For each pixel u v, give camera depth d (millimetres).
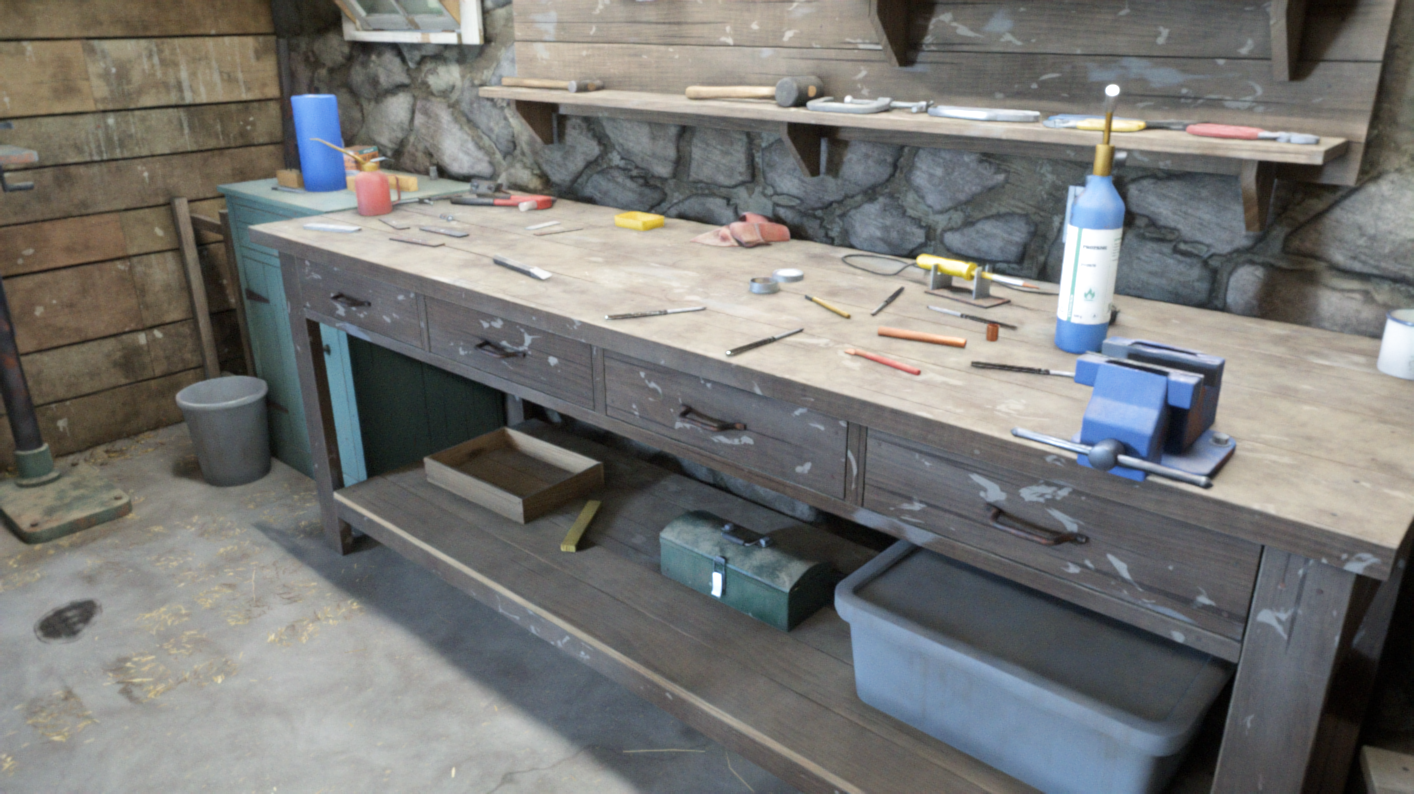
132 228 3381
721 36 2247
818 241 2265
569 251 2187
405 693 2202
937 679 1703
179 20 3336
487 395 3211
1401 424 1259
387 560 2734
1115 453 1052
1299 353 1516
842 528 2466
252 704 2171
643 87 2447
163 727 2103
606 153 2660
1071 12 1735
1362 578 1110
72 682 2247
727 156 2368
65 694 2205
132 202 3361
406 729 2092
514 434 2878
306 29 3456
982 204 1997
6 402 2992
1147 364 1084
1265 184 1562
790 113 1999
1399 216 1531
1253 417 1284
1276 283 1663
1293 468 1142
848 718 1812
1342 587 1066
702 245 2235
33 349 3243
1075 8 1729
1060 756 1584
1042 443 1108
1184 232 1741
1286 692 1136
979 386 1395
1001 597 1782
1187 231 1734
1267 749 1169
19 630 2437
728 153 2363
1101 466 1061
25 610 2519
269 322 3097
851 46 2037
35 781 1959
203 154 3493
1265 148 1462
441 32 2940
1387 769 1187
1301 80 1538
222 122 3515
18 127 3074
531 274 1975
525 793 1919
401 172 3262
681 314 1732
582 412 1859
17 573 2685
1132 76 1698
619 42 2459
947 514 1377
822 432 1486
